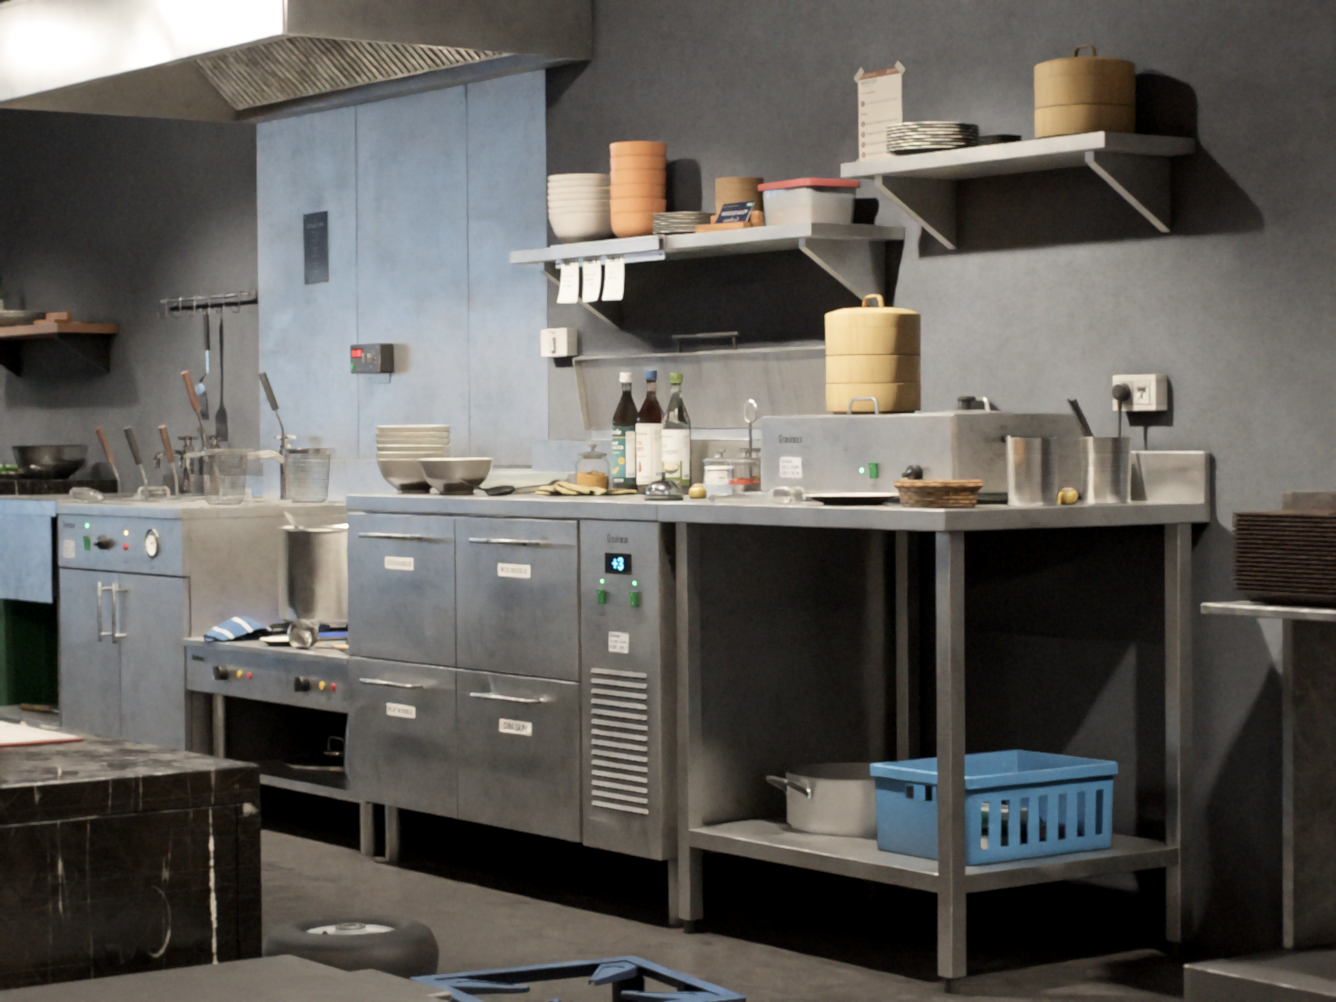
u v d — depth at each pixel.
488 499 6.570
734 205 6.616
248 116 8.797
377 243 8.325
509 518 6.532
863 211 6.576
